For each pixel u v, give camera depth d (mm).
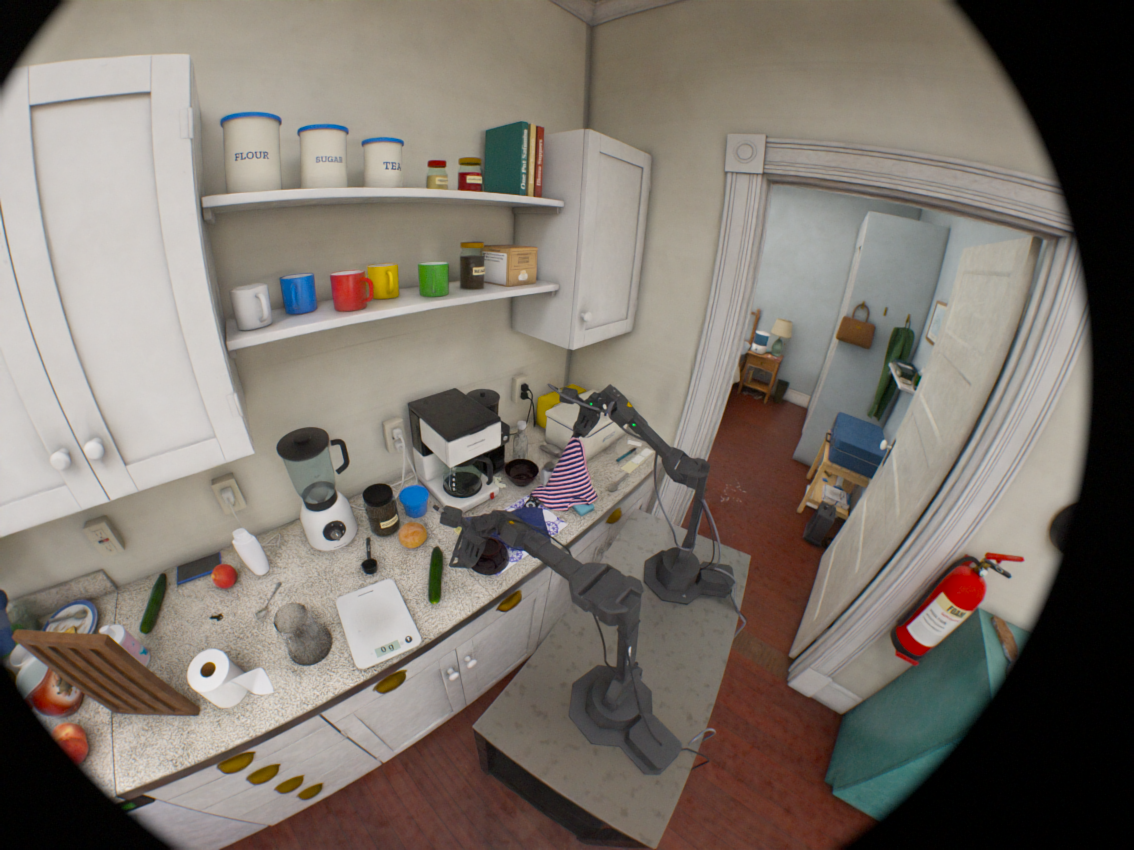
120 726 353
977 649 454
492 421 1080
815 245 3237
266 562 834
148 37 391
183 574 753
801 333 3624
